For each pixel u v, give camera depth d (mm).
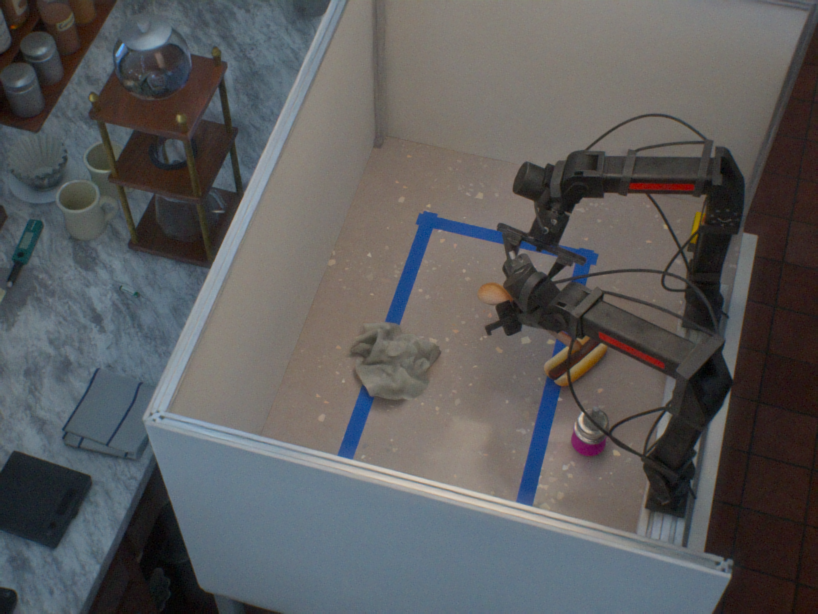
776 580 3254
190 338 1935
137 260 2675
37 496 2357
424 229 2798
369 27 2624
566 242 2776
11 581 2299
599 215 2815
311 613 2301
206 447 1859
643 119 2672
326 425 2538
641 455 2287
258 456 1834
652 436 2519
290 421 2544
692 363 2028
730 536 3318
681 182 2261
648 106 2638
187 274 2655
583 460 2492
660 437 2304
